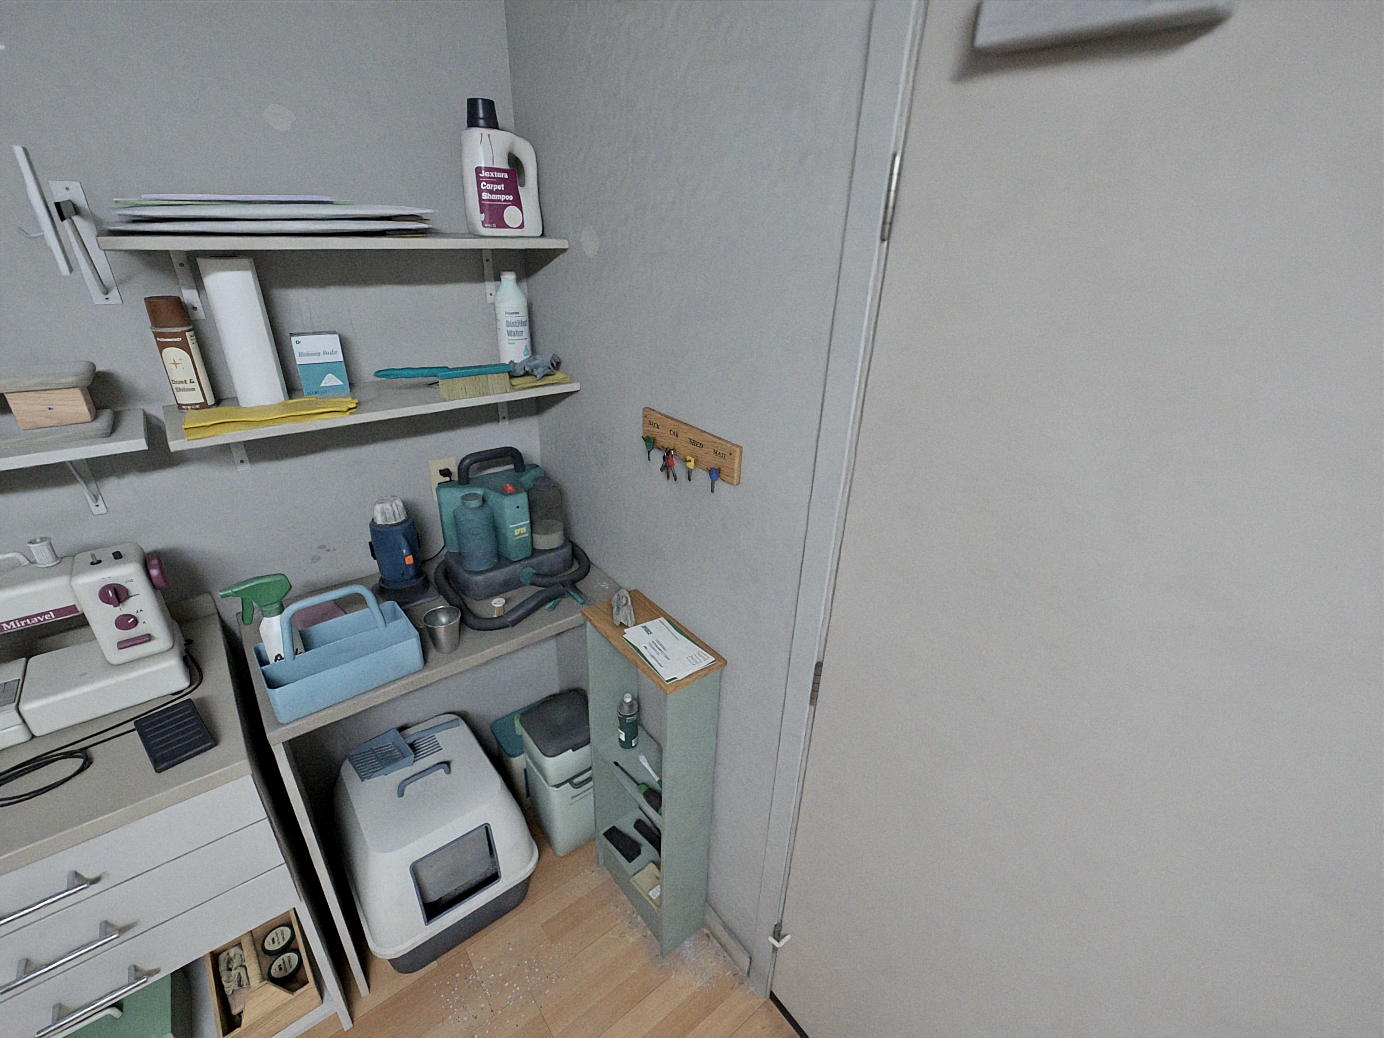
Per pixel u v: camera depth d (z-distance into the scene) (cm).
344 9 120.5
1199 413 59.8
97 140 106.8
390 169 134.6
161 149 112.0
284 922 159.8
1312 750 59.7
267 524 144.7
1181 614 65.3
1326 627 56.6
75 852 97.2
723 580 127.4
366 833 149.0
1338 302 50.9
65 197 106.6
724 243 103.0
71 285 111.2
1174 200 57.3
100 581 107.6
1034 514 74.6
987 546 80.4
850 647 104.3
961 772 92.9
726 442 113.7
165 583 115.8
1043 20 57.9
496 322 156.4
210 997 145.9
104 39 103.3
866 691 104.0
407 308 146.6
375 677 124.9
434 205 142.3
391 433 154.6
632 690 167.9
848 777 113.0
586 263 137.3
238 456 135.9
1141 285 60.8
